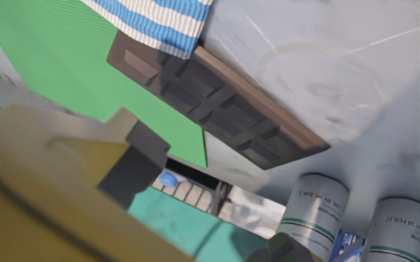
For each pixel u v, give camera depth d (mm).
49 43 232
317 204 197
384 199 195
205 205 3555
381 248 172
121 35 173
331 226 192
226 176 284
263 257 87
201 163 277
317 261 83
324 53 133
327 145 181
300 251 81
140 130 70
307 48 136
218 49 162
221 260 262
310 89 154
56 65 257
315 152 186
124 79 223
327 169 202
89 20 185
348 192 212
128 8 149
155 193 297
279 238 86
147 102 234
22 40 250
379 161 171
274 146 192
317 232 187
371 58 123
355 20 114
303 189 208
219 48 161
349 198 217
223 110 191
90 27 191
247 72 166
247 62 160
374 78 130
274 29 136
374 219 193
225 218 3610
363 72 131
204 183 639
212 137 239
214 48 163
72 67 246
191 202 3711
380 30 111
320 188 203
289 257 77
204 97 189
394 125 145
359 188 202
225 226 278
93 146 52
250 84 168
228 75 165
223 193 809
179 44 155
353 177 195
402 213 179
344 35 121
